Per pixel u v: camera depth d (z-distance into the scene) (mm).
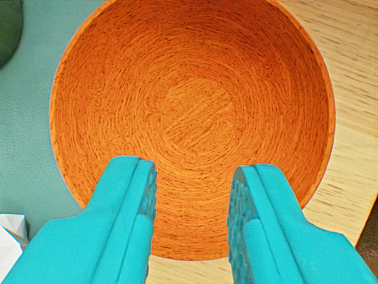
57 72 110
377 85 150
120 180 52
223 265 162
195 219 128
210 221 126
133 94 146
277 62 125
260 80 137
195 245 114
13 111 170
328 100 101
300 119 121
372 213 656
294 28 103
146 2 116
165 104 153
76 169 117
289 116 127
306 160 113
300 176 112
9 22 156
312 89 111
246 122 146
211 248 111
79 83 122
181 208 134
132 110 147
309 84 112
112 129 140
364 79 151
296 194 109
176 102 152
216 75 148
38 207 171
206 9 123
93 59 123
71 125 121
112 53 129
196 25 132
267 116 138
